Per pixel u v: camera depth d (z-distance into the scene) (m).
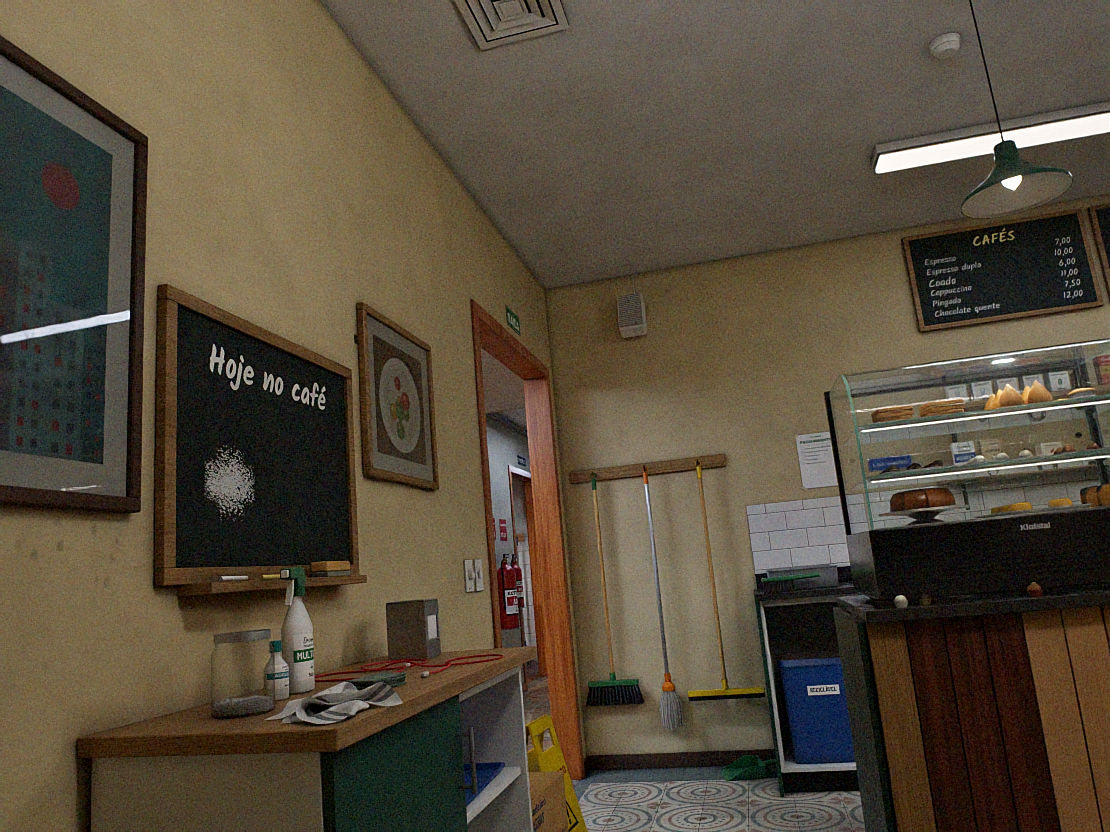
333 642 1.920
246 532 1.620
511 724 2.004
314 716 1.162
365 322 2.277
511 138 3.135
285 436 1.810
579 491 4.583
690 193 3.742
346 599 2.009
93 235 1.319
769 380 4.423
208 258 1.638
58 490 1.173
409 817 1.282
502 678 1.890
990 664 1.901
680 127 3.162
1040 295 4.119
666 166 3.466
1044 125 3.270
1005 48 2.812
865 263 4.402
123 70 1.457
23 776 1.075
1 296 1.130
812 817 3.199
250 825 1.097
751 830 3.115
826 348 4.376
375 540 2.210
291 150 2.035
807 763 3.569
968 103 3.157
